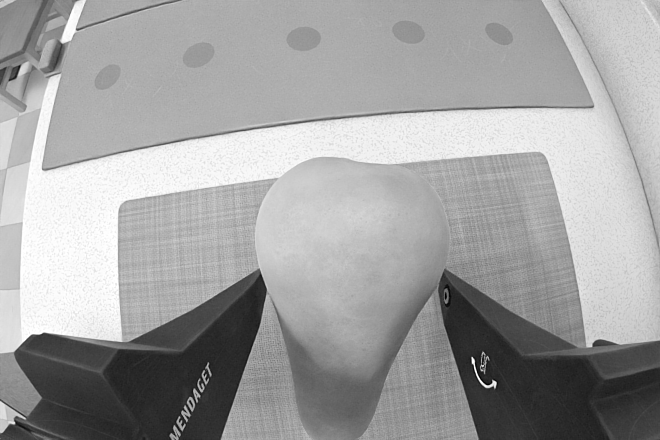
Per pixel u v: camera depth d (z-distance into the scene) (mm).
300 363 106
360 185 92
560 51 290
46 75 275
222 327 89
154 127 259
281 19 287
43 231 240
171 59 276
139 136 257
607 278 239
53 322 222
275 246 96
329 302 91
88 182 251
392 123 267
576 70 285
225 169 256
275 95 266
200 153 259
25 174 1204
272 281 100
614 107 282
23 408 104
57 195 248
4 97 1132
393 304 93
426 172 256
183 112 262
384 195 90
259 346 224
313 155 259
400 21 289
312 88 268
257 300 114
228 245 240
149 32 285
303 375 107
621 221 252
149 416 57
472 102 269
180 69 273
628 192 259
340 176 98
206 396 80
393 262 88
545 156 263
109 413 51
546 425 55
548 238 246
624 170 265
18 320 1049
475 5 300
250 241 241
